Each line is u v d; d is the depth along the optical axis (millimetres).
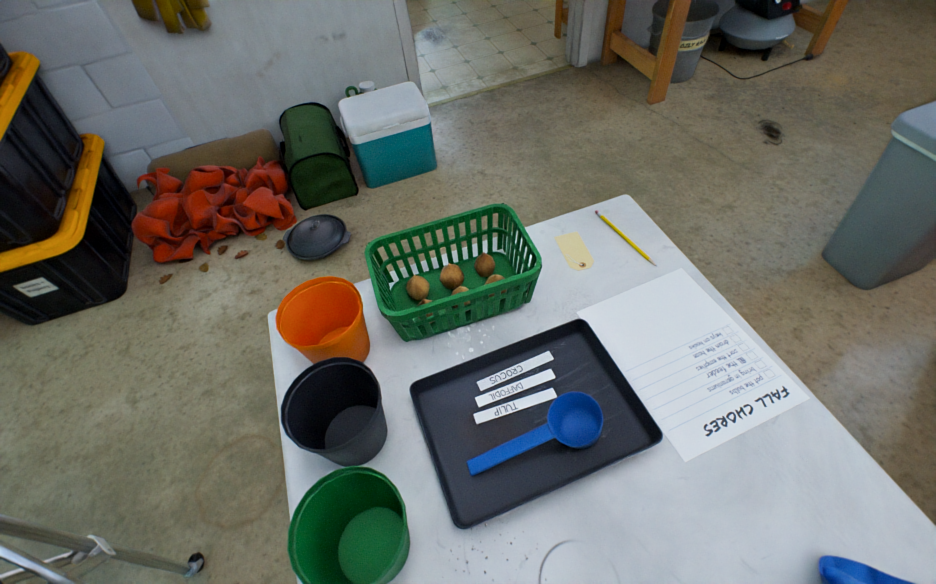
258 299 1851
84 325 1849
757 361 705
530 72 2749
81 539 909
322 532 565
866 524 563
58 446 1535
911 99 2267
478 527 599
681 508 592
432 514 614
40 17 1772
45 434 1567
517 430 670
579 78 2662
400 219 2066
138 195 2350
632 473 623
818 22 2496
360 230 2045
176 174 2186
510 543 584
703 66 2622
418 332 755
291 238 1927
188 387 1630
